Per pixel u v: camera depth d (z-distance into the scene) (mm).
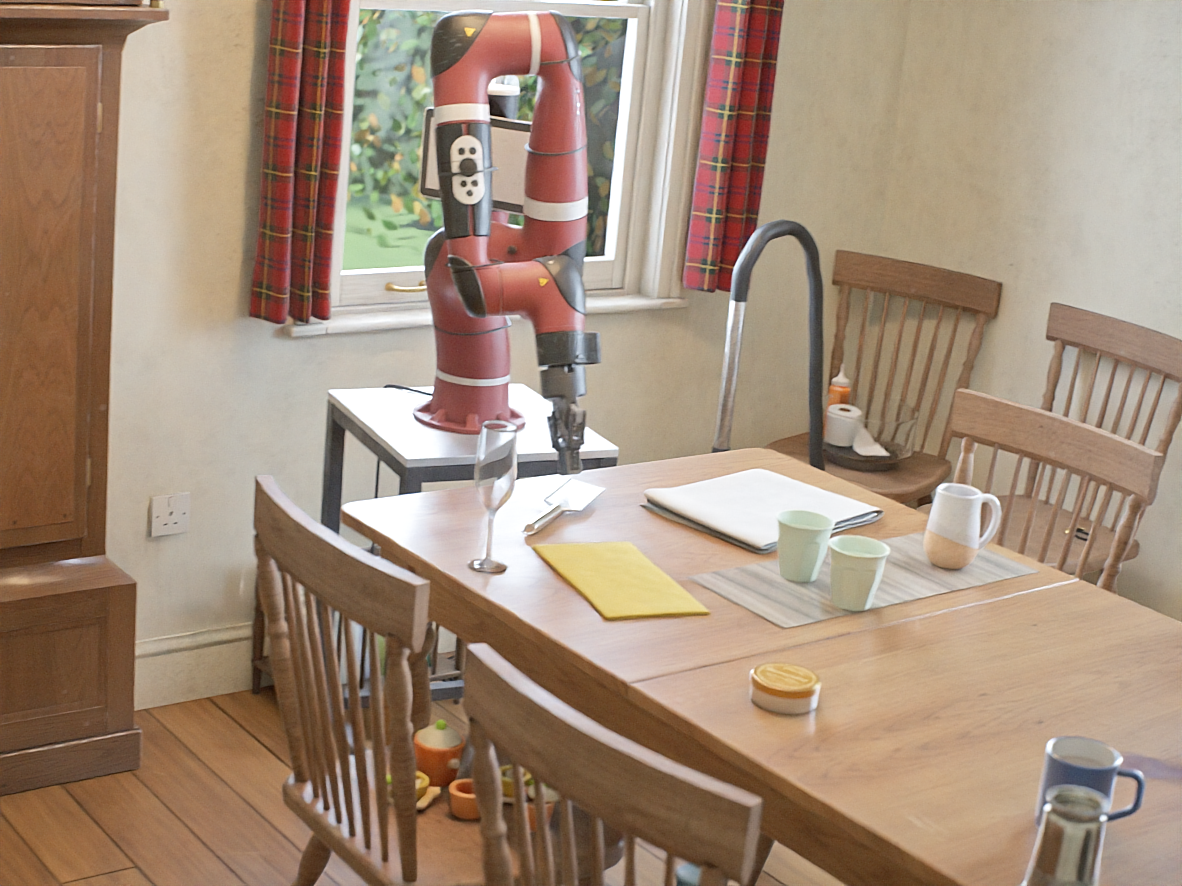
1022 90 4485
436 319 3428
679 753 2447
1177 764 2318
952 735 2355
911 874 2126
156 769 3701
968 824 2123
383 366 4105
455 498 3088
